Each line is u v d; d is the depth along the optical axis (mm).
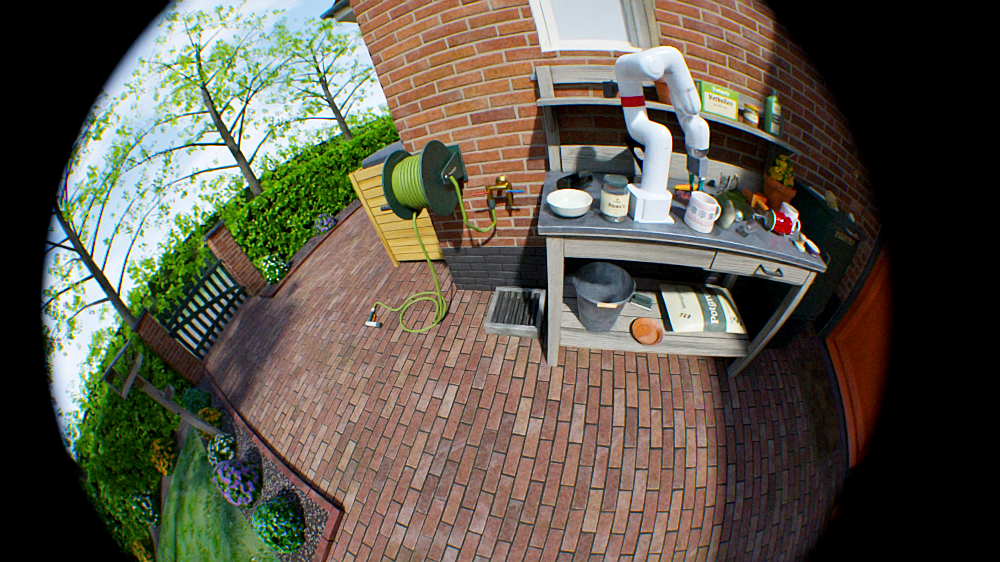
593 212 673
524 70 696
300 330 2082
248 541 721
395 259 2261
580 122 799
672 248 583
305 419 1396
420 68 771
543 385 1230
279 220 3186
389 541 820
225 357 2199
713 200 456
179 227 5694
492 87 791
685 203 615
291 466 1160
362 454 1174
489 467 1014
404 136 1069
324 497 985
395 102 925
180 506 765
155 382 1337
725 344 816
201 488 963
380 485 1035
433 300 1855
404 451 1151
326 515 904
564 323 1193
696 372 979
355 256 2760
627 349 1005
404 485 1022
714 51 262
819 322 570
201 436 1253
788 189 328
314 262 3057
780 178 347
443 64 744
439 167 964
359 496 1001
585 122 791
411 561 739
